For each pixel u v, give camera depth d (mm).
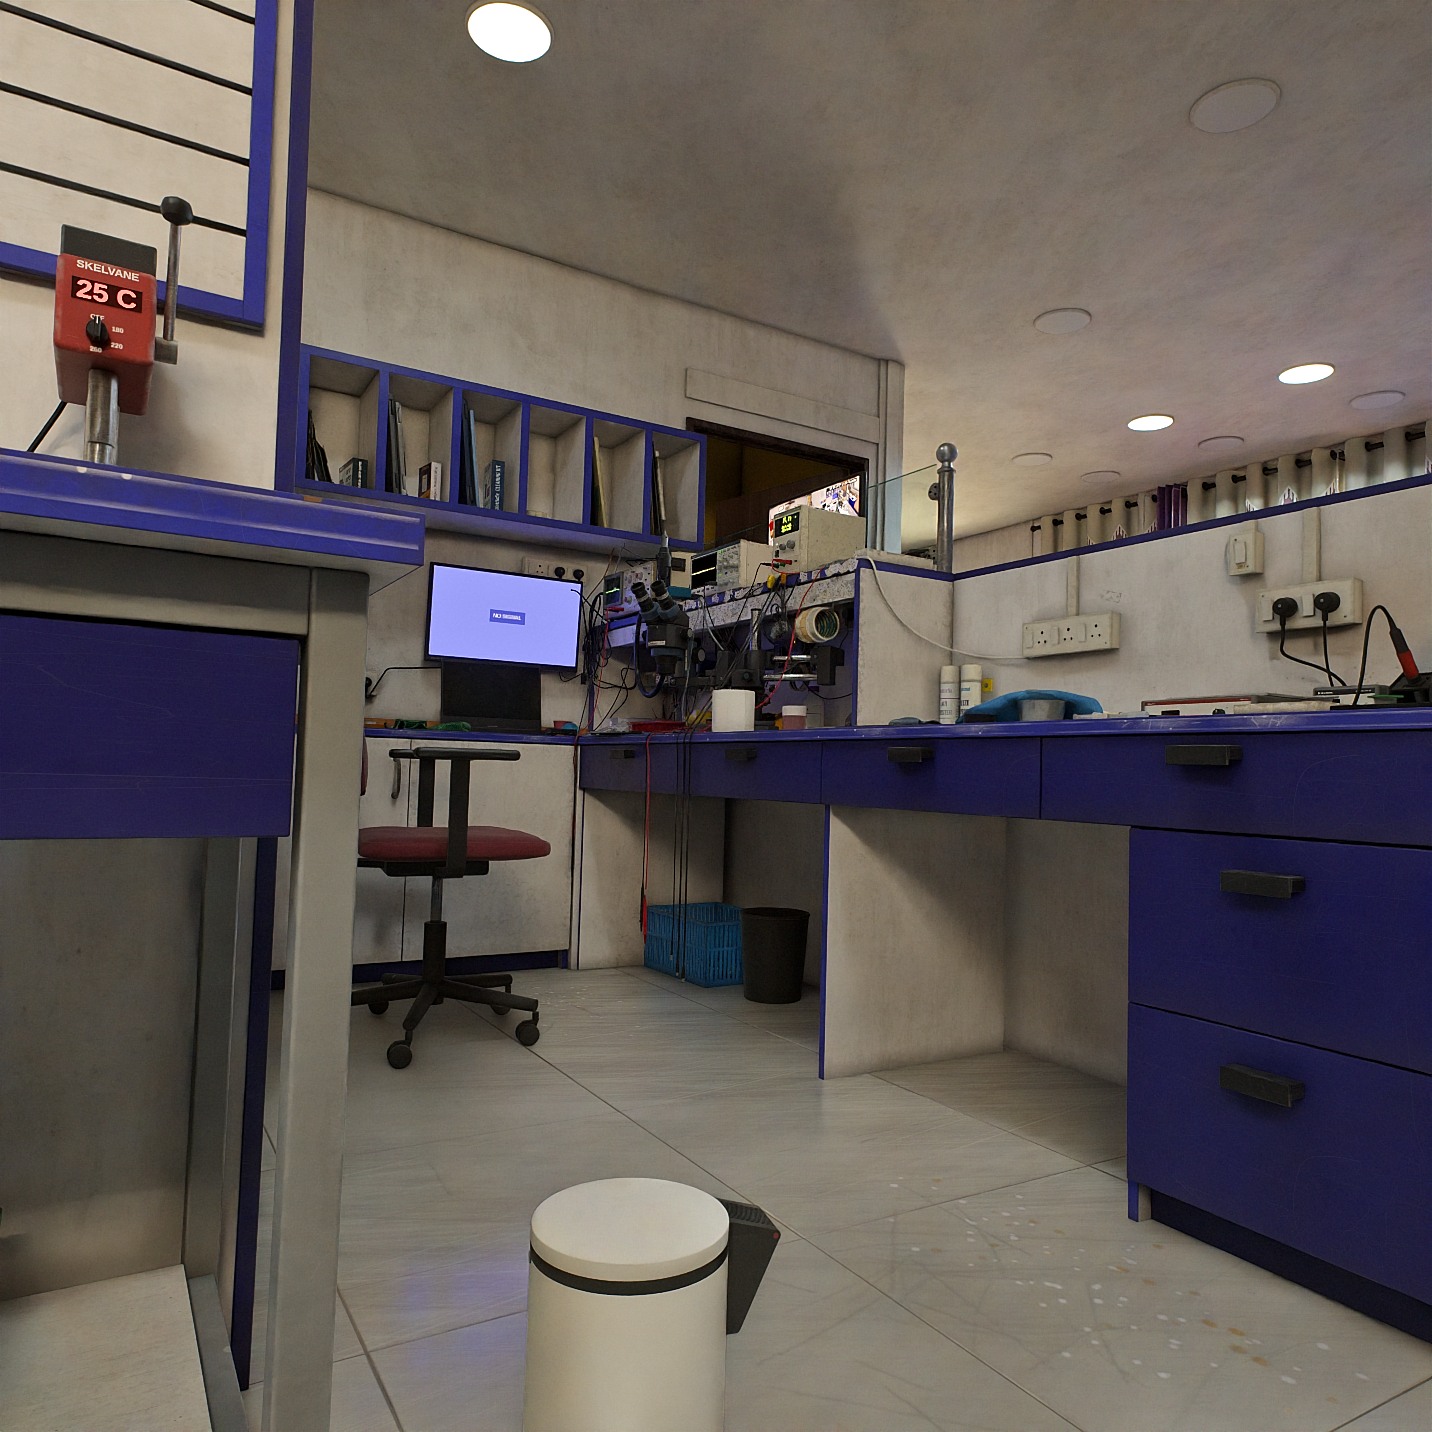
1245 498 6177
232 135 1088
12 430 999
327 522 554
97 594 537
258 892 1099
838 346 4670
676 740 2786
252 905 1098
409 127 3165
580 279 4024
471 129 3164
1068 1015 2383
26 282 1008
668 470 4151
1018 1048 2505
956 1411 1081
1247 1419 1086
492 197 3535
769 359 4480
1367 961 1279
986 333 4494
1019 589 2570
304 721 589
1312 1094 1328
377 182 3468
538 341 3927
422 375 3393
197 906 1071
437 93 3002
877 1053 2302
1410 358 4652
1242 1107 1406
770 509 3445
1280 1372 1175
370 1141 1796
